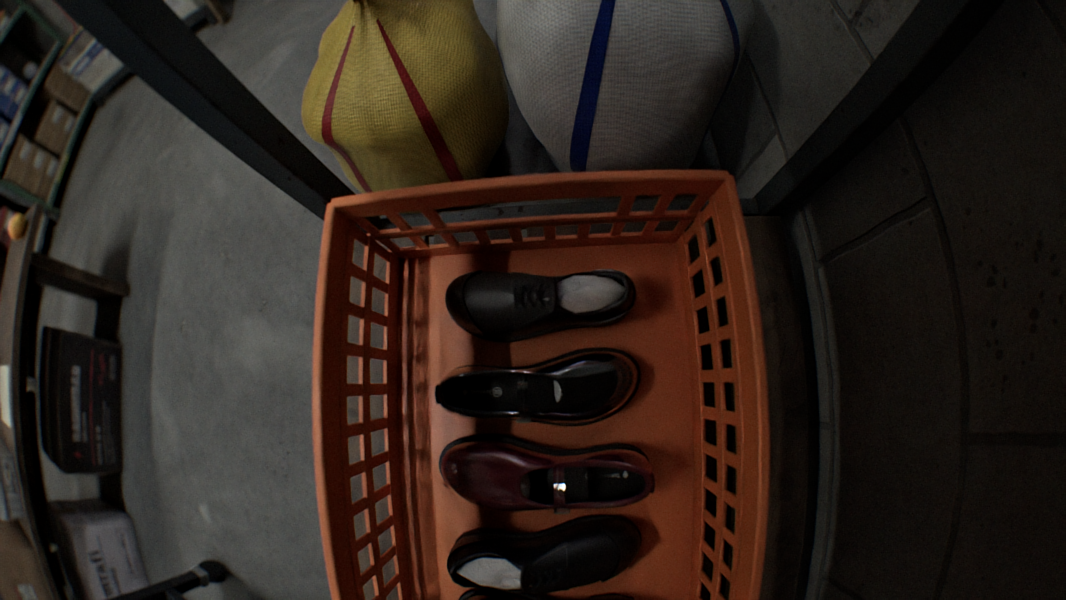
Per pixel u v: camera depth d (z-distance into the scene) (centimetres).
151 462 62.6
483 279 38.7
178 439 63.5
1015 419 10.3
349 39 40.0
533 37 36.3
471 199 30.8
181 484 60.9
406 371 41.8
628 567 34.8
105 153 95.4
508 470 34.4
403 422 40.5
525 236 66.8
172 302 71.6
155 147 87.3
